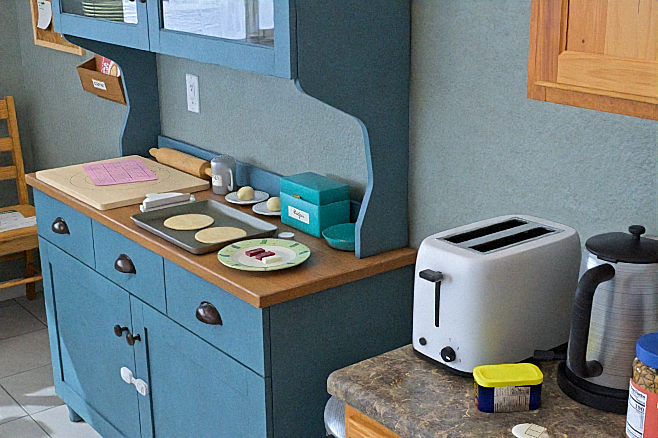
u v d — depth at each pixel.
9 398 3.349
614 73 1.317
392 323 2.228
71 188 2.698
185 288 2.245
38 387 3.426
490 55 1.930
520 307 1.436
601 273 1.286
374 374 1.467
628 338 1.321
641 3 1.271
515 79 1.890
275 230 2.297
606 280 1.303
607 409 1.343
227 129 2.807
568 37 1.377
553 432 1.295
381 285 2.177
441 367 1.466
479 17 1.934
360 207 2.329
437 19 2.030
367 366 1.494
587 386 1.367
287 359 2.056
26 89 4.062
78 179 2.792
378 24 2.031
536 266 1.441
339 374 1.469
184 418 2.409
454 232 1.516
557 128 1.830
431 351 1.478
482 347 1.417
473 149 2.020
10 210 3.966
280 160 2.615
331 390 1.470
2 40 3.969
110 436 2.830
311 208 2.298
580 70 1.362
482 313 1.402
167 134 3.115
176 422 2.453
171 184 2.725
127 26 2.459
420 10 2.066
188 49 2.232
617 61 1.311
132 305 2.511
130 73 3.011
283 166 2.609
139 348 2.530
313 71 1.955
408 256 2.192
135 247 2.425
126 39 2.478
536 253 1.439
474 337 1.413
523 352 1.462
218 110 2.827
